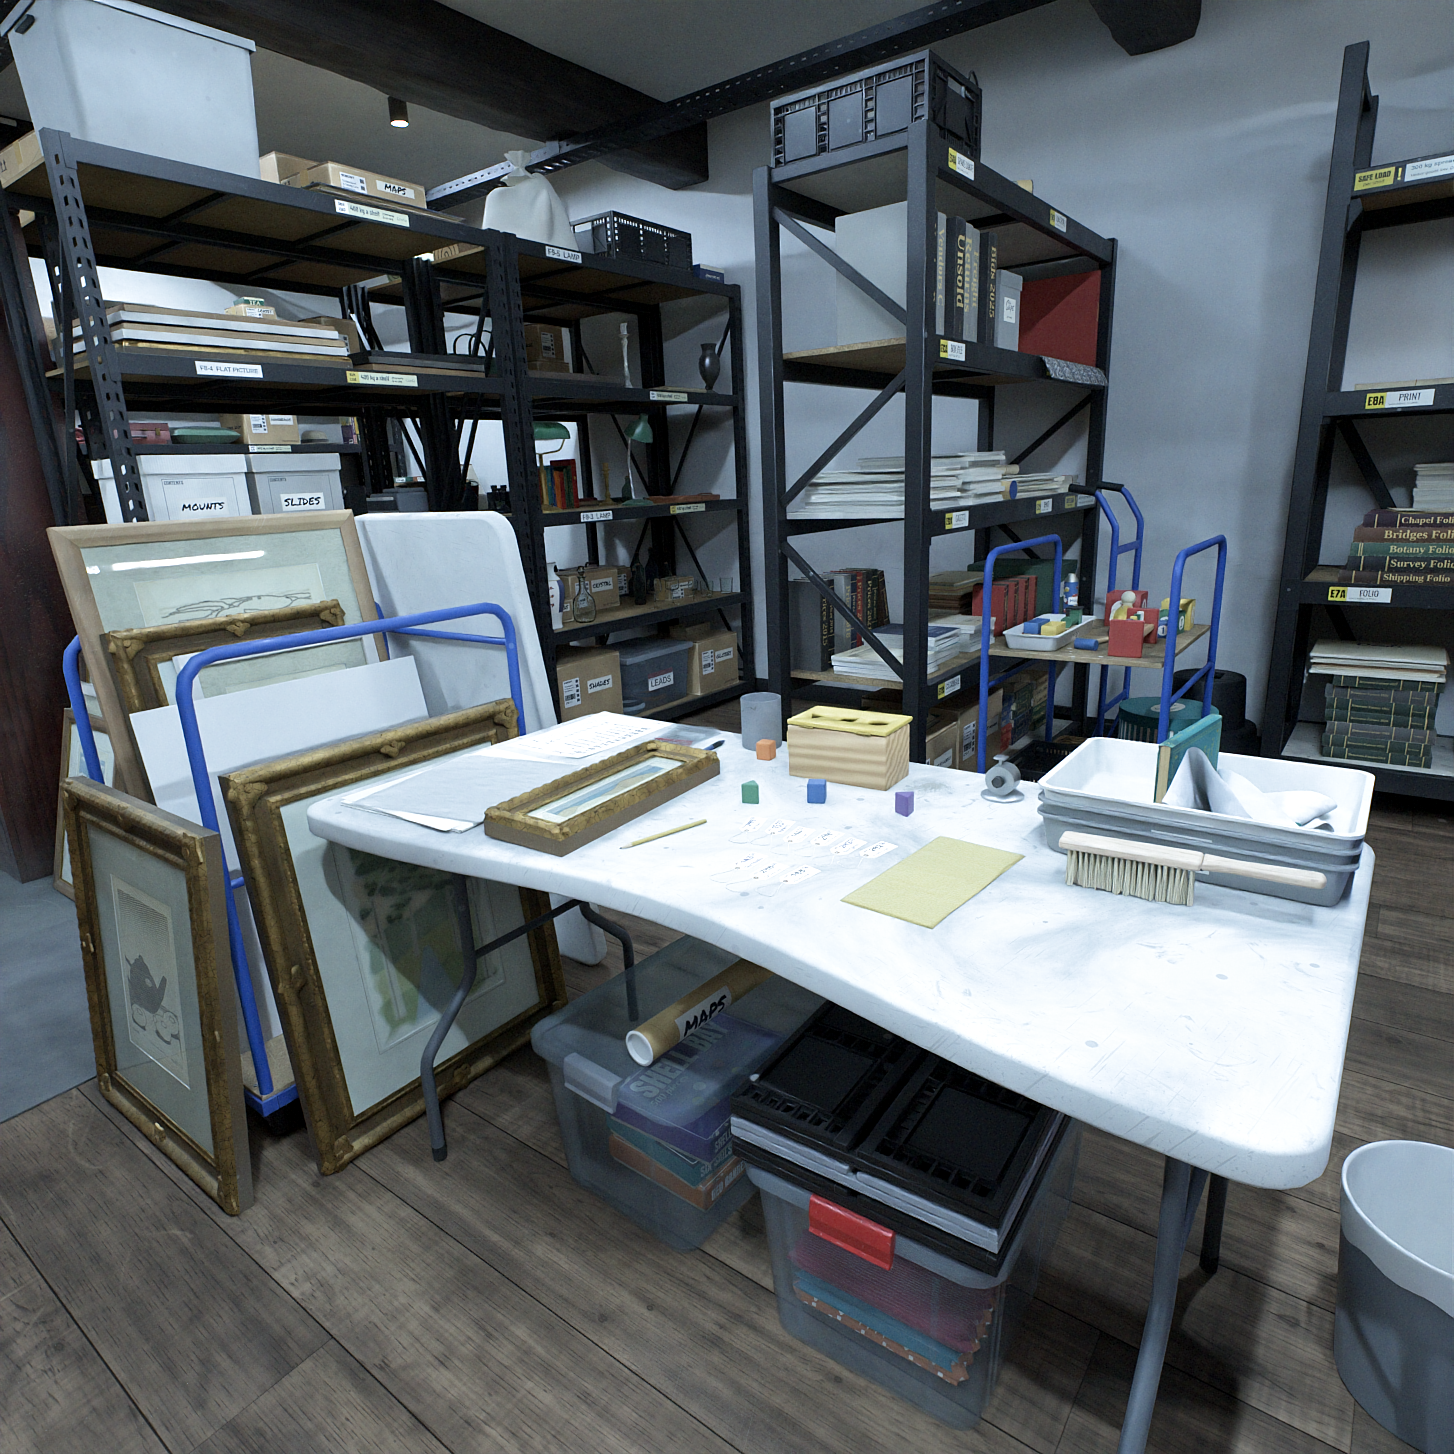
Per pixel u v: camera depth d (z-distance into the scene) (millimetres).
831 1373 1315
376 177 3248
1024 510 3225
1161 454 3809
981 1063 861
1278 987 918
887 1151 1183
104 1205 1692
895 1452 1206
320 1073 1721
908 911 1104
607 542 5851
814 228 4493
